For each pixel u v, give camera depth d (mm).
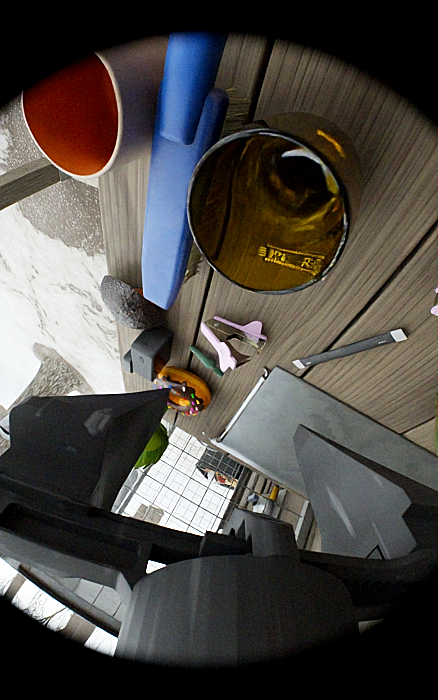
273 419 358
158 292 229
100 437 73
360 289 210
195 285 288
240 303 277
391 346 231
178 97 112
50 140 155
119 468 97
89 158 169
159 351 346
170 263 200
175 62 100
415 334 212
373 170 151
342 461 112
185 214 165
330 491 114
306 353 284
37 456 77
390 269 188
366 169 153
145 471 1602
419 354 223
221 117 124
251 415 369
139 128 133
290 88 140
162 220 175
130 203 251
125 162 152
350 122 139
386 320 217
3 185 960
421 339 212
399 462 320
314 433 138
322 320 247
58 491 71
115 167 149
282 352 299
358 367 265
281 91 143
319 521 115
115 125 192
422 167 137
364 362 257
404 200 154
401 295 197
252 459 417
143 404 101
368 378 268
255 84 146
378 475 92
